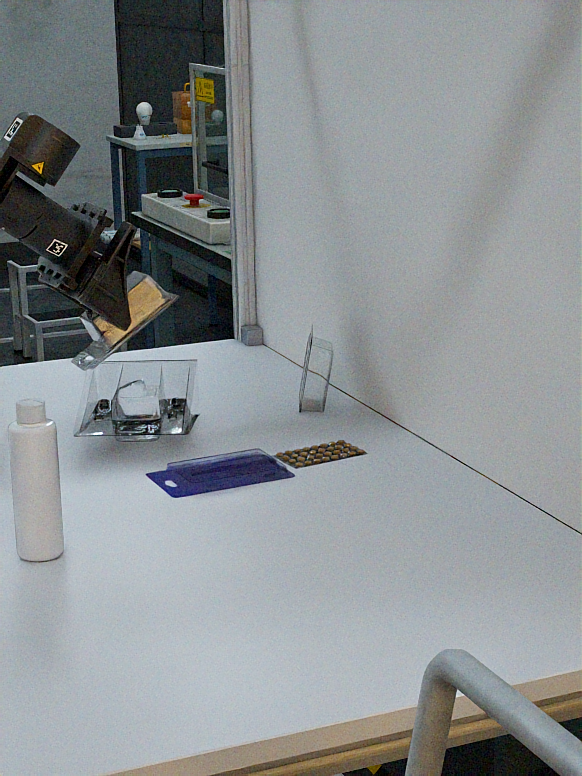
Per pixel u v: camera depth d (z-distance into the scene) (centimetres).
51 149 163.3
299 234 231.1
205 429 206.9
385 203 202.5
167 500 180.5
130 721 128.8
